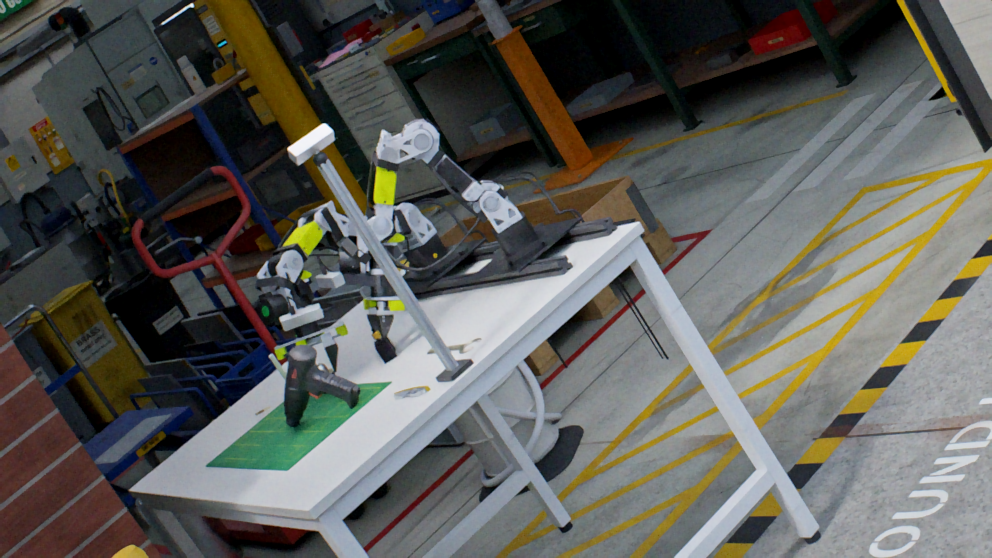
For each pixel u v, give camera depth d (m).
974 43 4.975
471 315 3.266
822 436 3.900
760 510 3.699
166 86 12.778
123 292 8.479
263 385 3.641
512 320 3.079
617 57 8.742
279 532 4.975
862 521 3.407
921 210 5.006
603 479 4.337
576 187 7.757
